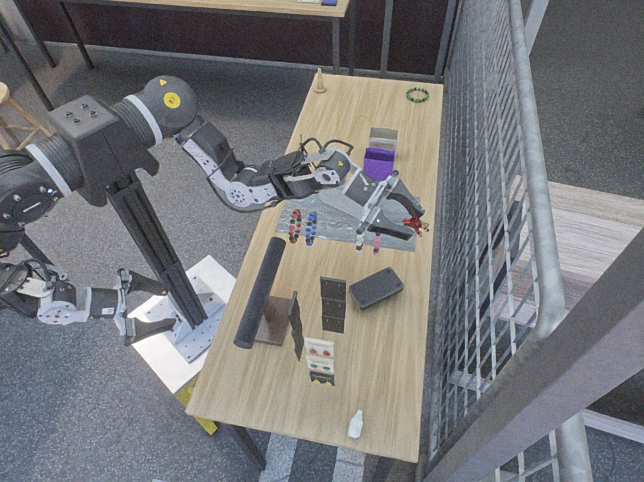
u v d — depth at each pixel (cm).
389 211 125.2
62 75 311.5
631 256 25.1
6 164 71.2
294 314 81.5
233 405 92.7
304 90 293.1
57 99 293.4
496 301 114.8
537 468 58.1
